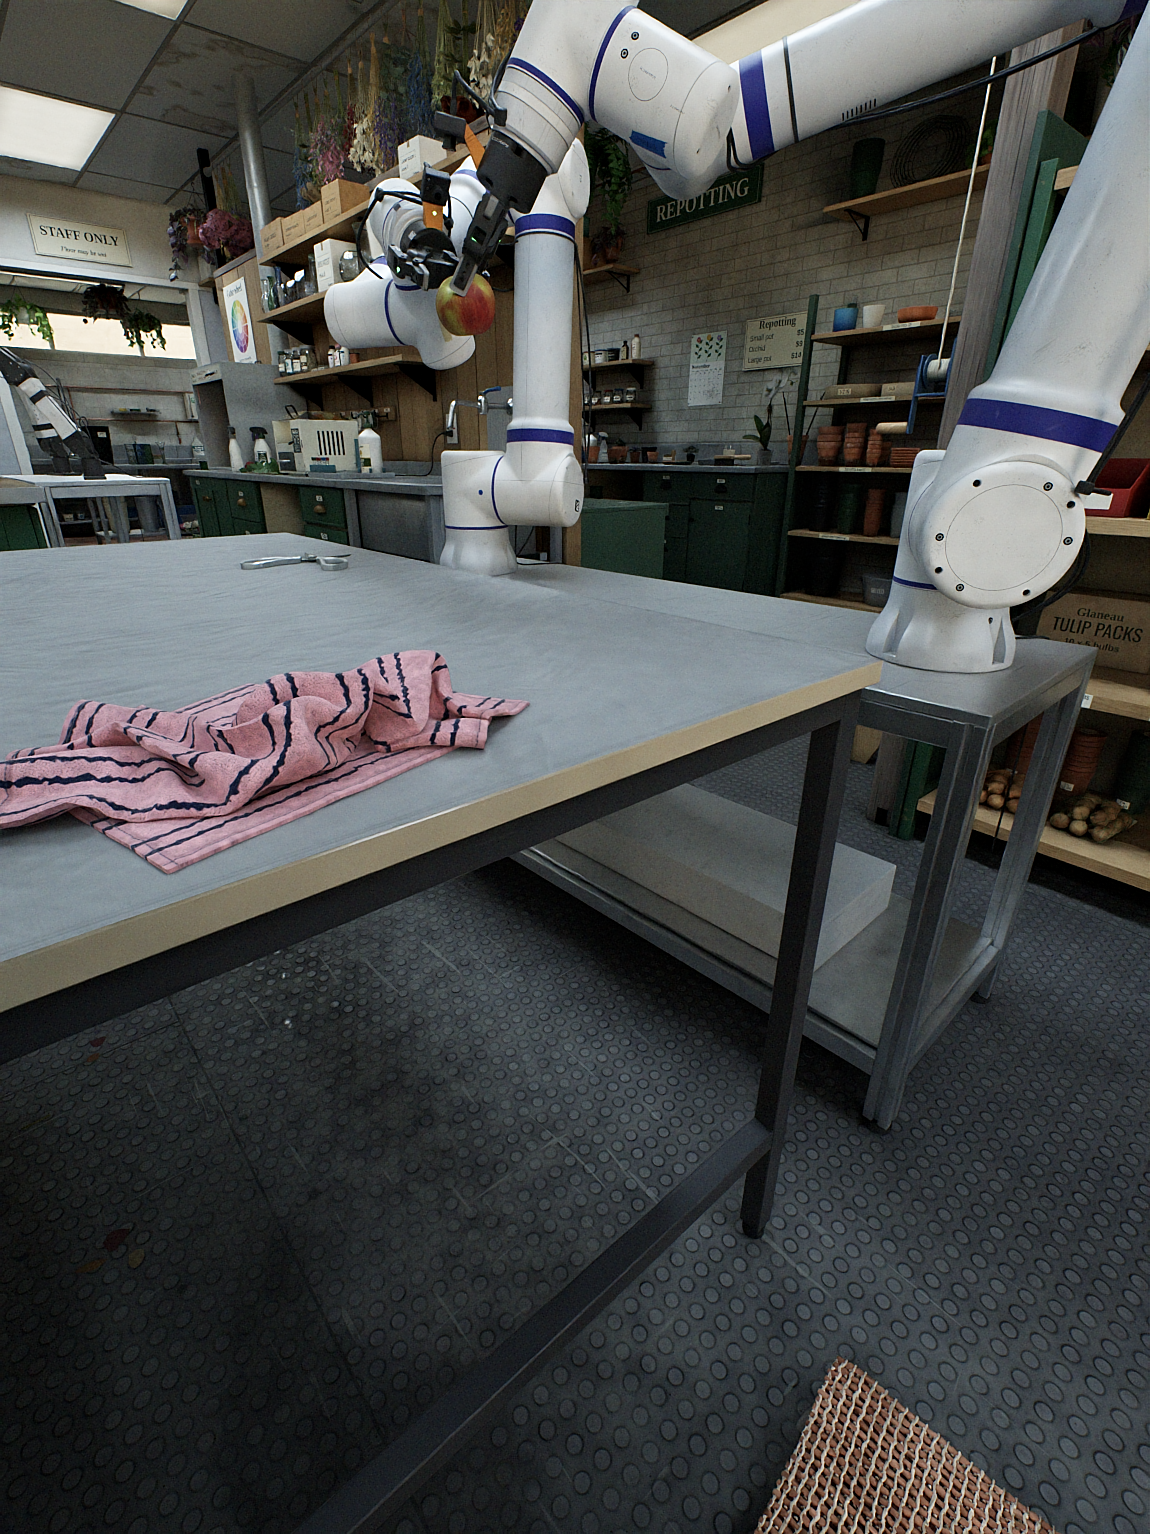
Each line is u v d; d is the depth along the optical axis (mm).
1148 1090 1206
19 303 7937
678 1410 804
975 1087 1212
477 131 2636
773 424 4933
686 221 5016
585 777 449
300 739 382
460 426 3193
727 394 5141
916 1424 738
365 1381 829
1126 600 1693
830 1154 1096
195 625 793
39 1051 1285
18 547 1946
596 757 450
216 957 337
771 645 710
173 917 307
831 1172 1069
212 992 1425
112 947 295
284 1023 1348
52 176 5019
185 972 329
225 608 879
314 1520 564
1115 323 702
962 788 882
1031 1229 991
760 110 852
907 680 964
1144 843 1706
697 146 778
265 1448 773
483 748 459
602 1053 1280
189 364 9630
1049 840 1720
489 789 408
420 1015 1367
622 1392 819
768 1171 918
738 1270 941
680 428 5525
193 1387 824
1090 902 1708
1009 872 1286
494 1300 908
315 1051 1285
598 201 5525
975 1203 1025
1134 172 661
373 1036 1318
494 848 431
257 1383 827
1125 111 662
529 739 479
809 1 3054
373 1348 859
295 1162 1084
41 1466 760
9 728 498
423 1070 1245
